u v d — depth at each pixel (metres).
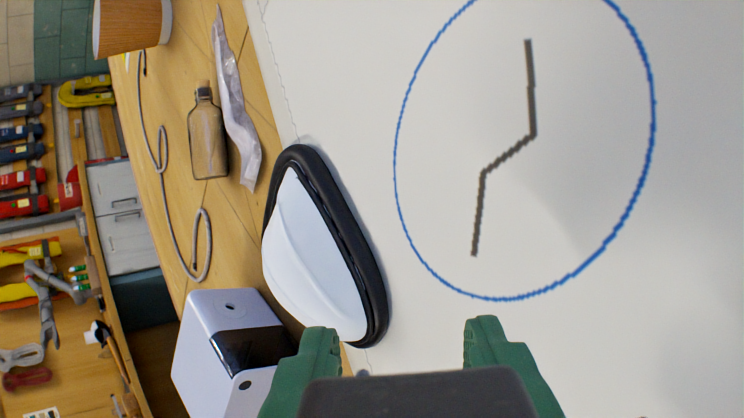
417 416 0.054
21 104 2.744
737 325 0.124
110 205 2.045
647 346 0.158
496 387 0.057
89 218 1.941
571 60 0.170
